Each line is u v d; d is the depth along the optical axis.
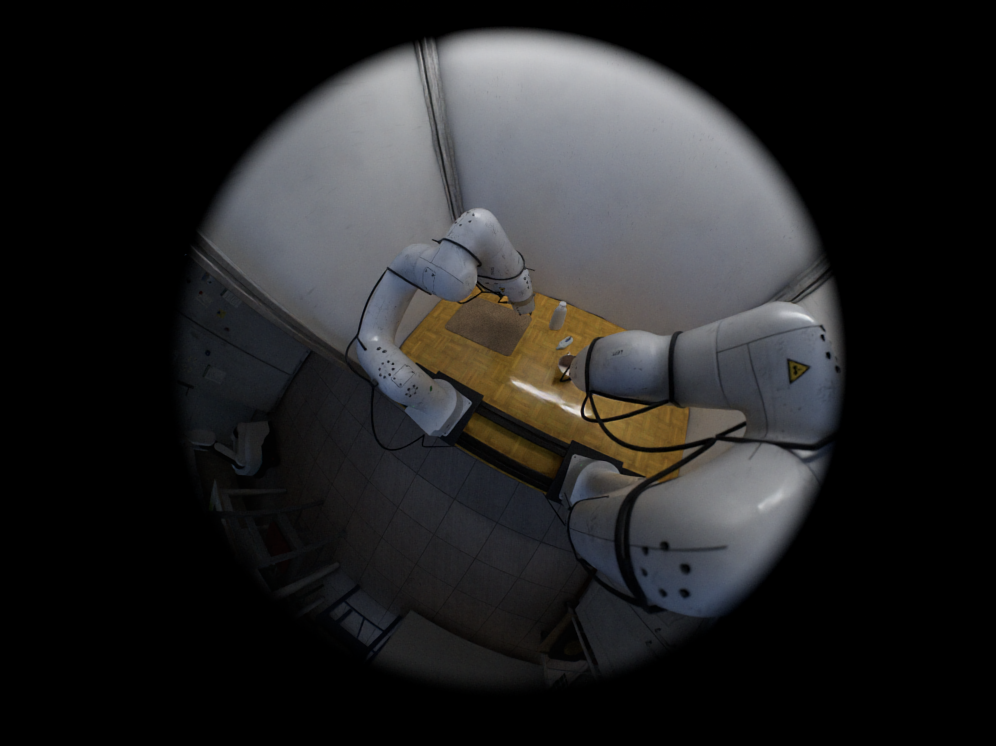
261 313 0.174
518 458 0.481
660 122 0.116
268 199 0.104
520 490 1.041
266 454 0.892
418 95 0.160
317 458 1.088
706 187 0.165
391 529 0.890
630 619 0.255
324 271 0.293
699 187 0.175
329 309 0.347
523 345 0.644
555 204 0.409
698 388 0.100
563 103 0.163
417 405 0.326
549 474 0.456
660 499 0.061
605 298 0.609
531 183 0.383
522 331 0.666
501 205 0.481
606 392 0.191
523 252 0.622
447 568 0.779
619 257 0.451
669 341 0.138
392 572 0.720
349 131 0.135
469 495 1.032
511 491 1.041
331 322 0.368
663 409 0.511
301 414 1.272
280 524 0.459
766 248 0.149
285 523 0.492
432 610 0.588
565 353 0.624
